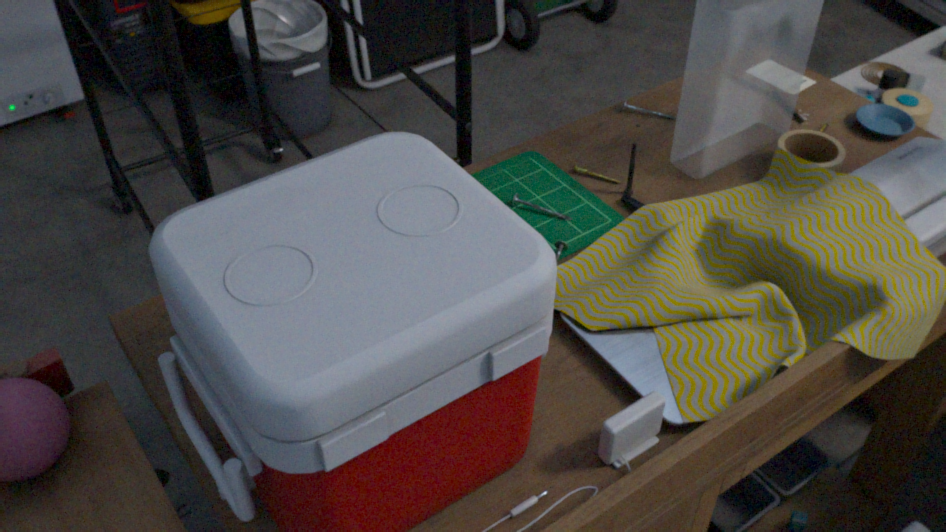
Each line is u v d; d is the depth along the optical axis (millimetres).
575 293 1142
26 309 2417
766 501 1688
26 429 1005
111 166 2623
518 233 814
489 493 942
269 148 2869
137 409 2167
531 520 918
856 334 1007
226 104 3161
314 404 688
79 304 2431
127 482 1069
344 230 818
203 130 3043
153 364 1073
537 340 810
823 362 981
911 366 1539
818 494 1755
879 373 1197
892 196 1179
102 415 1143
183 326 808
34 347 2315
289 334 723
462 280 769
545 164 1361
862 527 1703
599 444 956
